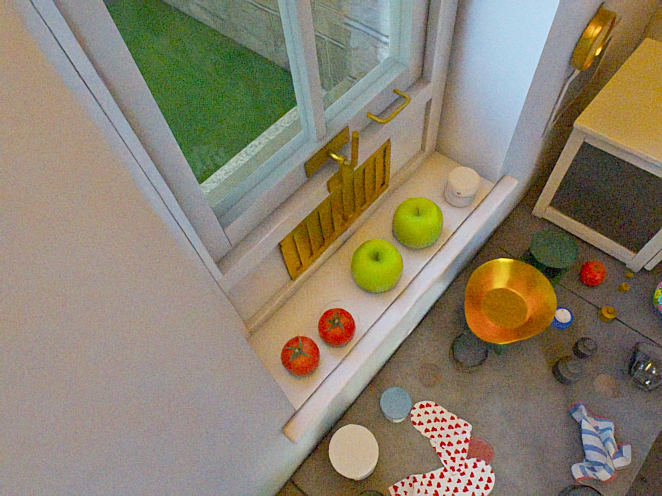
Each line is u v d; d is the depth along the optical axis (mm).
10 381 267
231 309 730
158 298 328
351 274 891
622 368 1095
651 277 1203
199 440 529
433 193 969
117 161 240
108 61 386
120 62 394
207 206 583
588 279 1174
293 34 558
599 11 809
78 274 262
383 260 821
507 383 1101
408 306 848
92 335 298
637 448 1009
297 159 691
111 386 344
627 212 1108
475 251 1255
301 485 1030
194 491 612
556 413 1059
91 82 362
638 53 1111
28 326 255
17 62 180
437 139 997
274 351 827
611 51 1134
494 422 1060
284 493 1025
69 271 256
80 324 284
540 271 1139
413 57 768
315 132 687
